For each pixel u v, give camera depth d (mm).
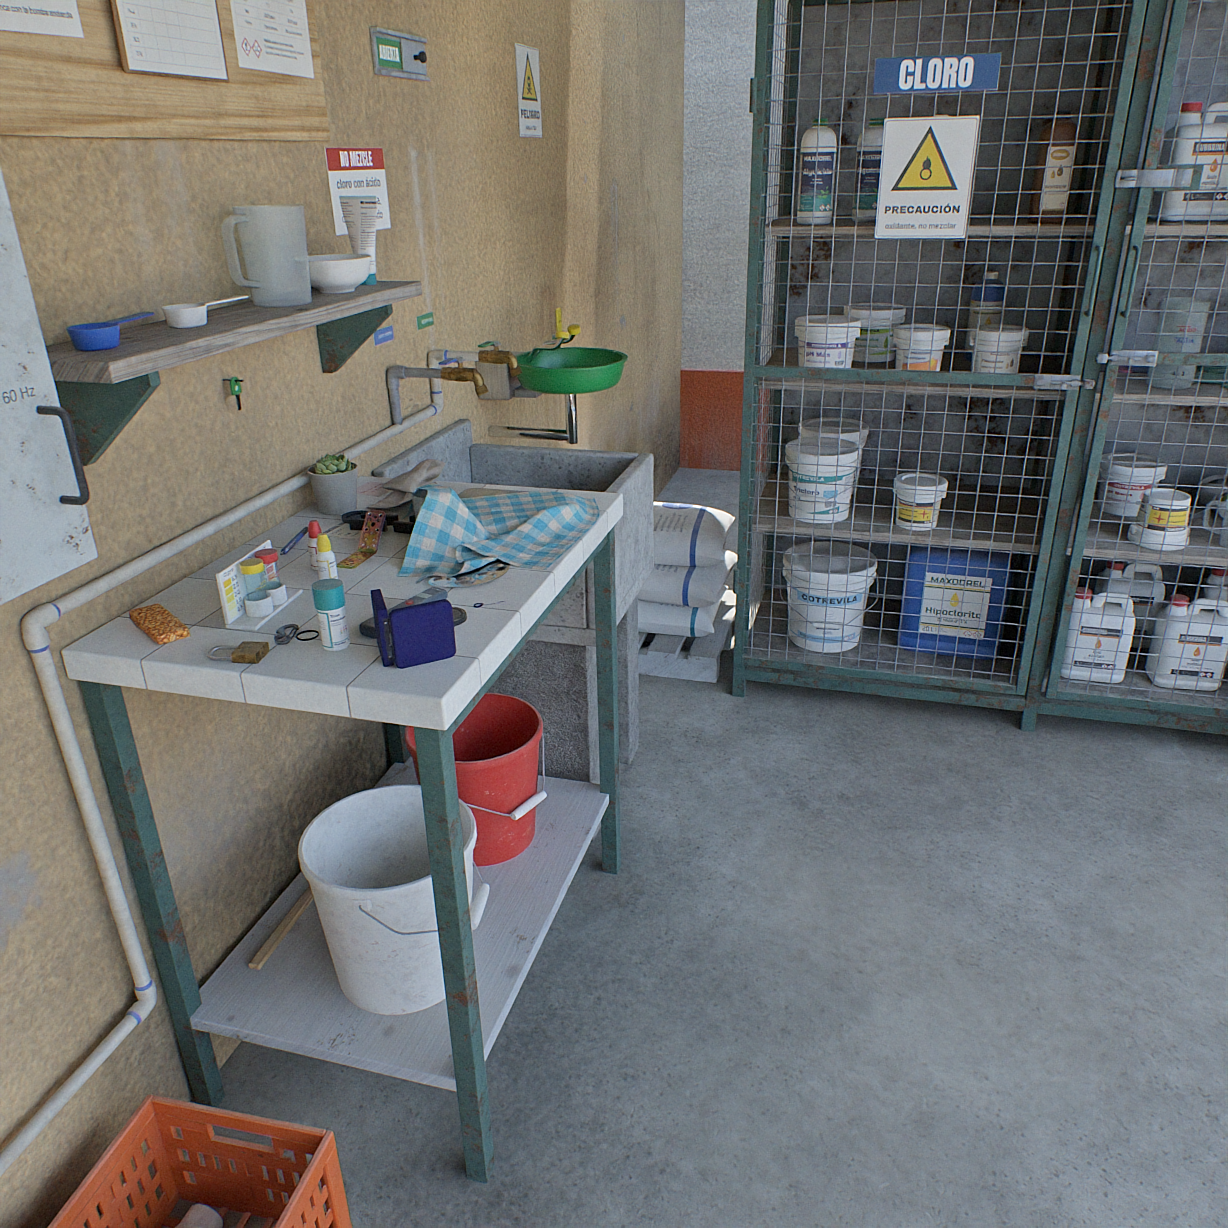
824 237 2919
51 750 1334
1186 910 2091
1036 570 2533
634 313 3992
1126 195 2177
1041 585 2543
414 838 1745
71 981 1409
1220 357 2228
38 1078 1368
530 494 1840
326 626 1292
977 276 2851
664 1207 1523
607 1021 1853
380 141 1994
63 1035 1404
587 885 2199
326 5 1773
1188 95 2549
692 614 3073
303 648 1317
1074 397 2343
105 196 1332
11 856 1287
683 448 5093
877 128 2467
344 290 1718
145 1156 1459
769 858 2272
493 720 2054
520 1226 1500
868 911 2107
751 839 2337
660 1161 1592
